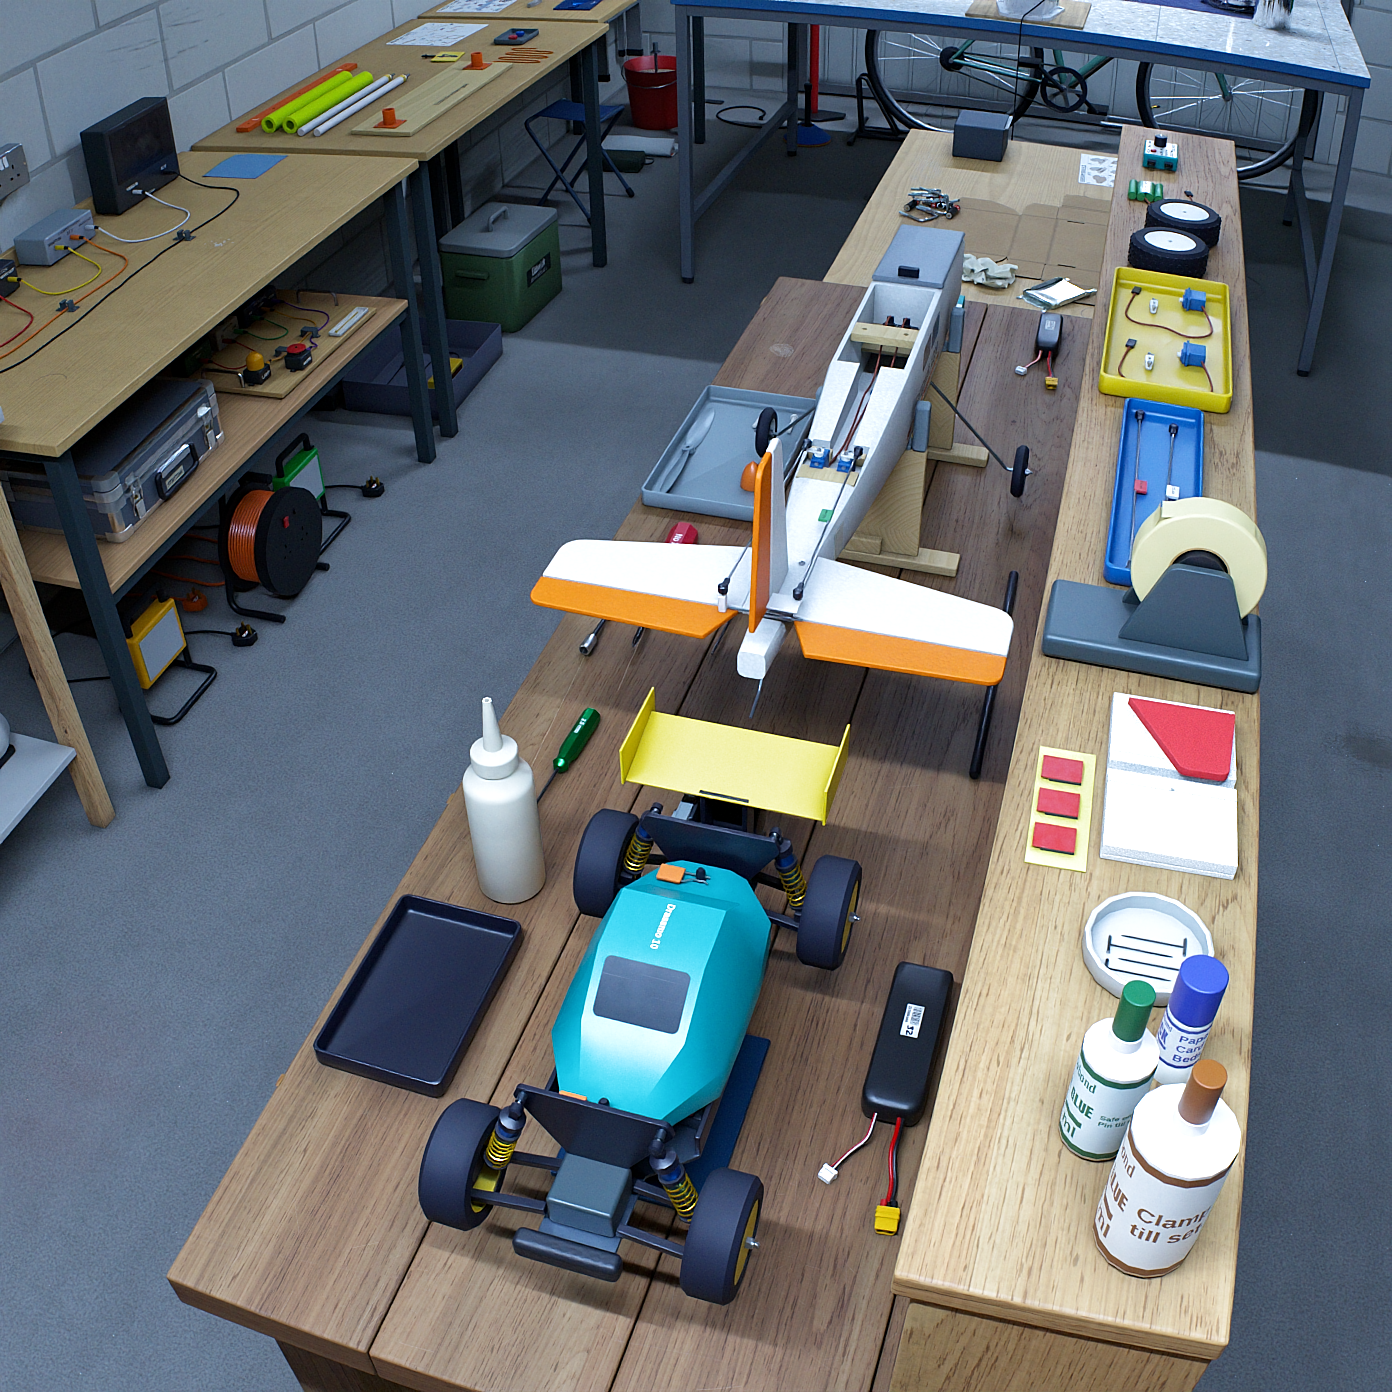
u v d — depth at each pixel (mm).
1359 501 3334
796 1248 955
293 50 3571
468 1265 949
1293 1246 1865
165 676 2902
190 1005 2249
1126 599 969
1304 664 2854
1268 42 3464
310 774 2666
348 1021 1108
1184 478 1128
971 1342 648
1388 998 2191
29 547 2491
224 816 2583
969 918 1181
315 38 3659
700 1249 825
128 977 2293
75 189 2897
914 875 1219
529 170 5143
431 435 3490
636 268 4403
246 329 3113
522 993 1132
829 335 2005
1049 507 1655
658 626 1120
